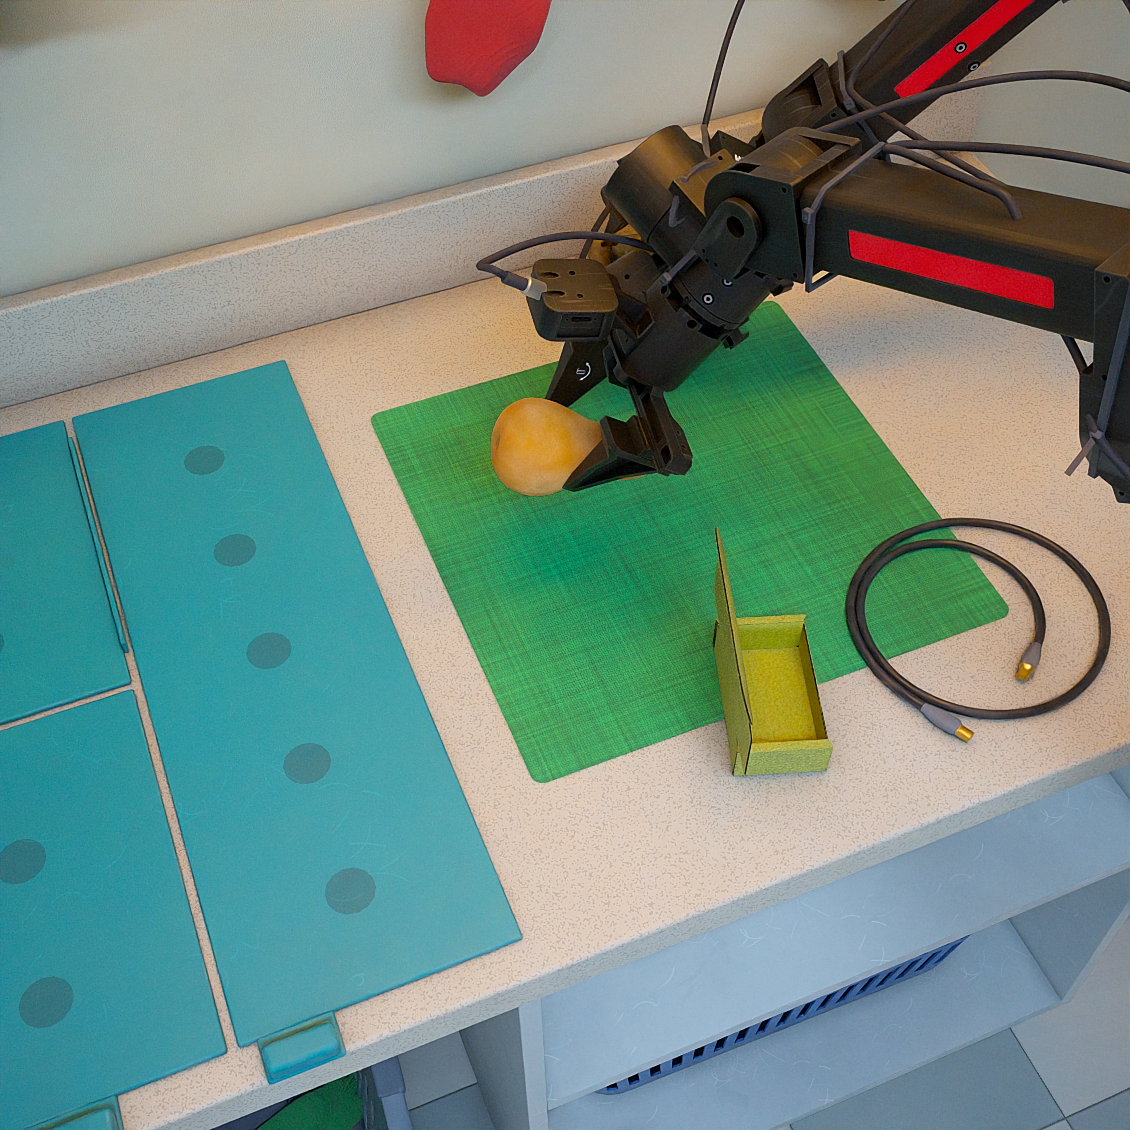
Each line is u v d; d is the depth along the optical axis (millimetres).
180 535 1078
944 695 989
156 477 1115
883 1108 1706
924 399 1172
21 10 963
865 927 1329
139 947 871
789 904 1344
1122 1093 1716
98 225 1104
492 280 1269
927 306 1244
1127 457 671
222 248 1150
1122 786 1418
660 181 849
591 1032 1268
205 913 885
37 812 930
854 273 760
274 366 1194
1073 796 1415
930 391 1178
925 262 720
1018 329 1225
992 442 1141
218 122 1079
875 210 727
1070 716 978
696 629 1024
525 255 1266
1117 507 1097
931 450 1136
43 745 962
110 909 887
